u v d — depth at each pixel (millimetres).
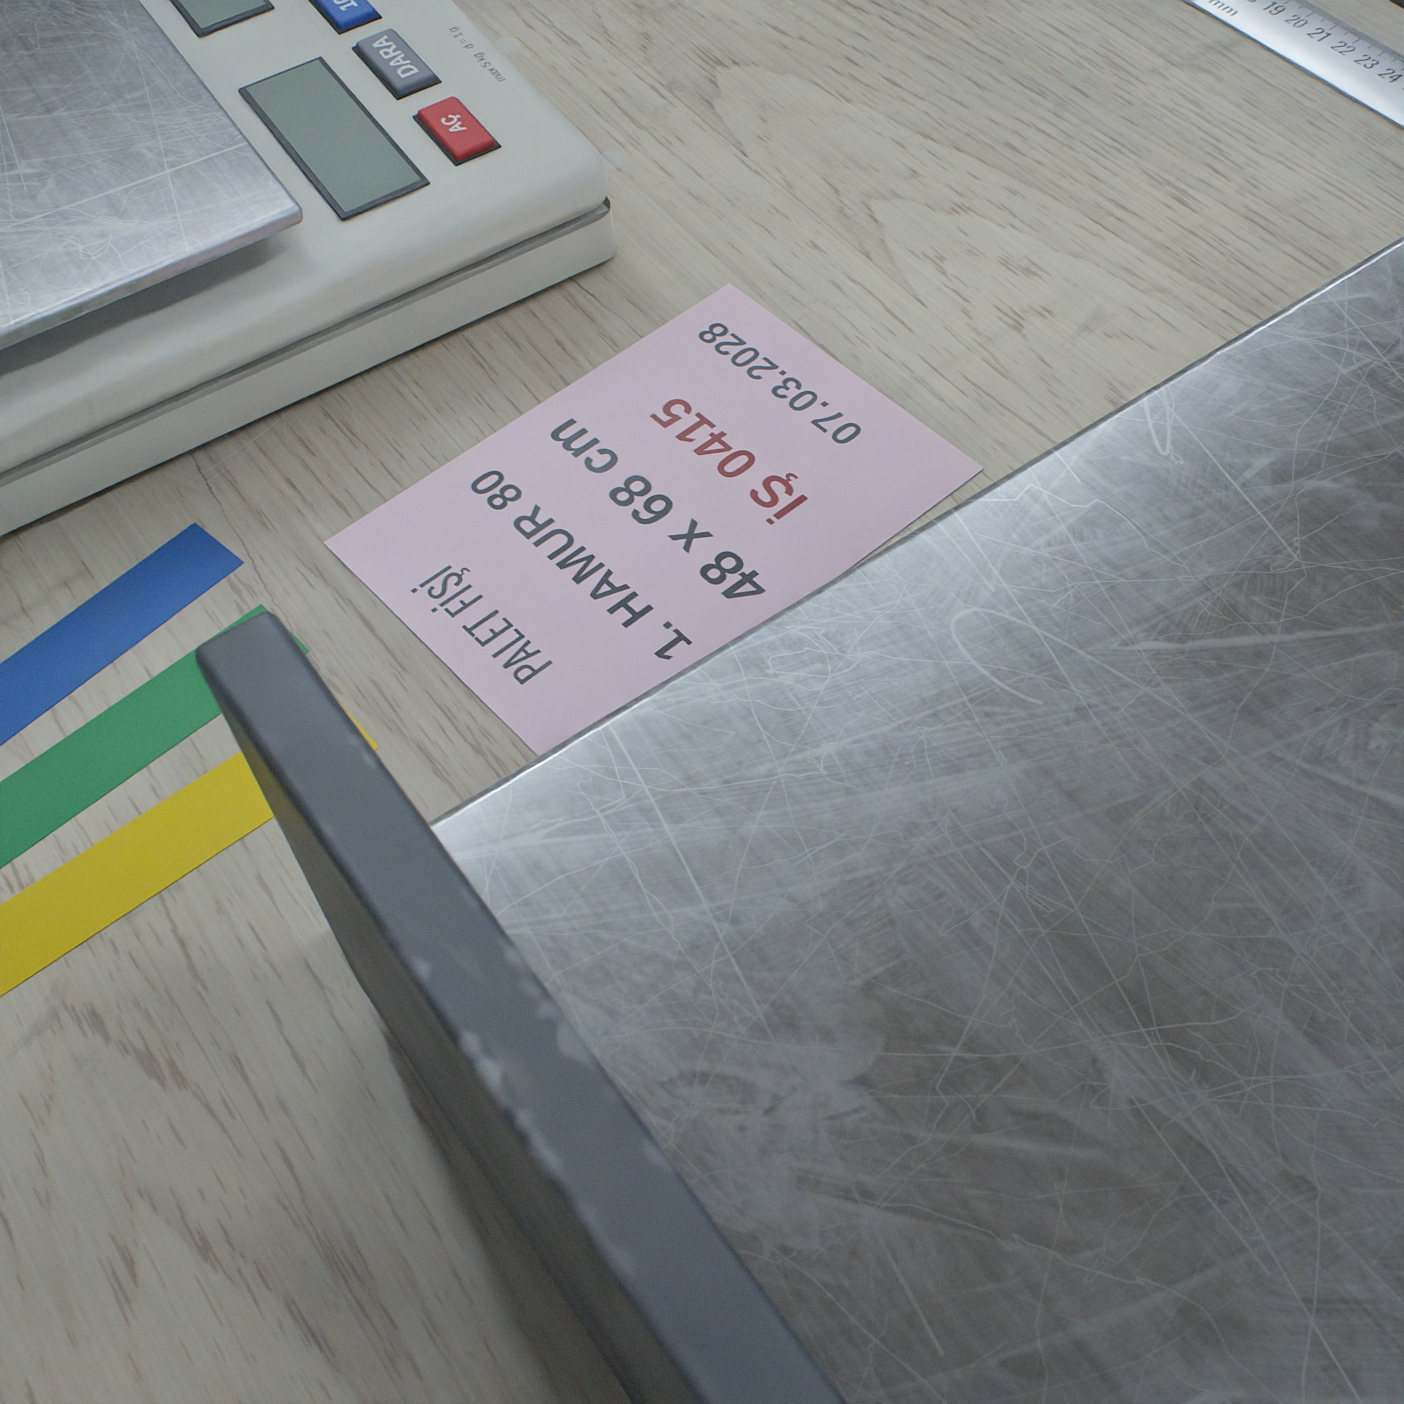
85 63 490
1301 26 568
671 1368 209
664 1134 307
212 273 463
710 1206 299
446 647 435
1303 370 409
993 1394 279
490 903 336
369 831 252
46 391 441
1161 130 542
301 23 528
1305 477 390
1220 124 543
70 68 489
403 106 502
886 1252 293
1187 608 370
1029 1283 289
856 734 355
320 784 258
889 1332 285
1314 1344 281
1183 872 333
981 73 564
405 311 483
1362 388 405
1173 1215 294
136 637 442
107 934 392
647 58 577
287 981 383
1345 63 556
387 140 491
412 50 516
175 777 417
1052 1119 305
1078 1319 285
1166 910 328
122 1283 346
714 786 349
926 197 529
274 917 393
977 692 360
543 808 348
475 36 521
